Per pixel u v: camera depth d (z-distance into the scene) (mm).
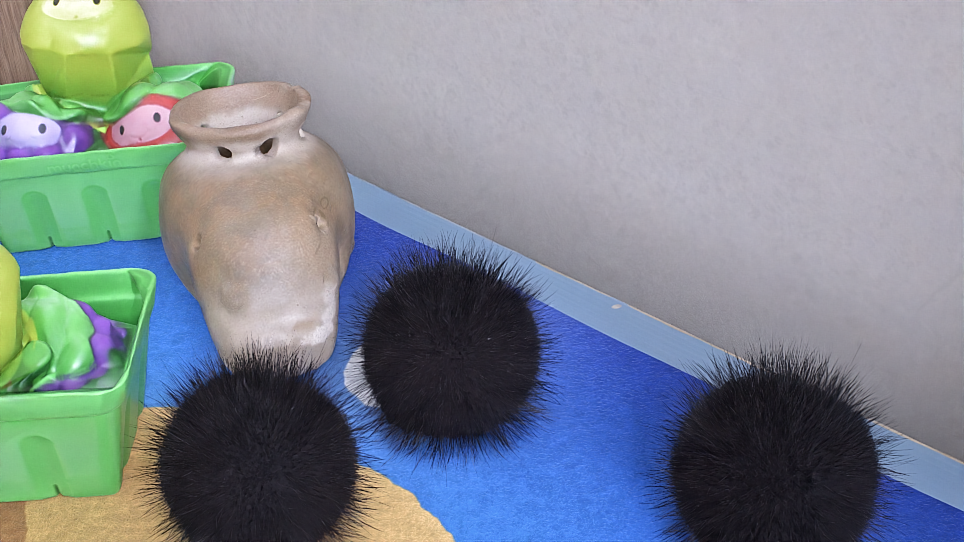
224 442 452
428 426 507
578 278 677
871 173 531
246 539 455
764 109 555
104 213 645
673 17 569
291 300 531
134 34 641
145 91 645
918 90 502
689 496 443
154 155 622
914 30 493
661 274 634
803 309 582
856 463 436
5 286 467
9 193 632
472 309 495
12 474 501
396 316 502
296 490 452
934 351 543
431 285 500
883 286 548
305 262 533
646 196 621
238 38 807
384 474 484
